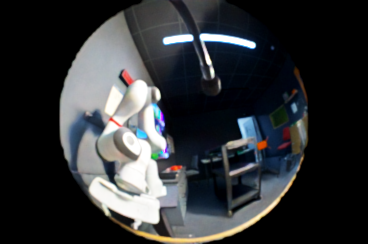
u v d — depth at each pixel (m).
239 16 0.483
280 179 0.647
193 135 3.380
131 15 0.428
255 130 3.356
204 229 0.421
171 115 3.586
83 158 0.248
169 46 1.171
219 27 0.841
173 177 0.921
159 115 1.845
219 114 3.618
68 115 0.171
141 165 0.238
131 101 0.332
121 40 0.617
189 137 3.363
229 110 3.650
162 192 0.443
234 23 0.689
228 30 0.865
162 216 0.320
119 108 0.318
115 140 0.185
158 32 0.896
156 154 1.311
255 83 2.162
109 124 0.279
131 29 0.698
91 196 0.130
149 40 0.992
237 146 0.960
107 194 0.108
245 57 1.362
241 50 1.217
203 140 3.274
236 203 0.669
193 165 2.729
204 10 0.556
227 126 3.391
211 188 1.818
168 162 2.145
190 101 2.825
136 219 0.096
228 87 2.344
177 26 0.847
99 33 0.198
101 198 0.082
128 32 0.698
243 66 1.609
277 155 1.943
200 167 2.904
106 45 0.409
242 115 3.506
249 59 1.391
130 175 0.184
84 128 0.316
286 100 1.396
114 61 0.606
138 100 0.352
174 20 0.740
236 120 3.448
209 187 1.916
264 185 0.901
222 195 1.049
